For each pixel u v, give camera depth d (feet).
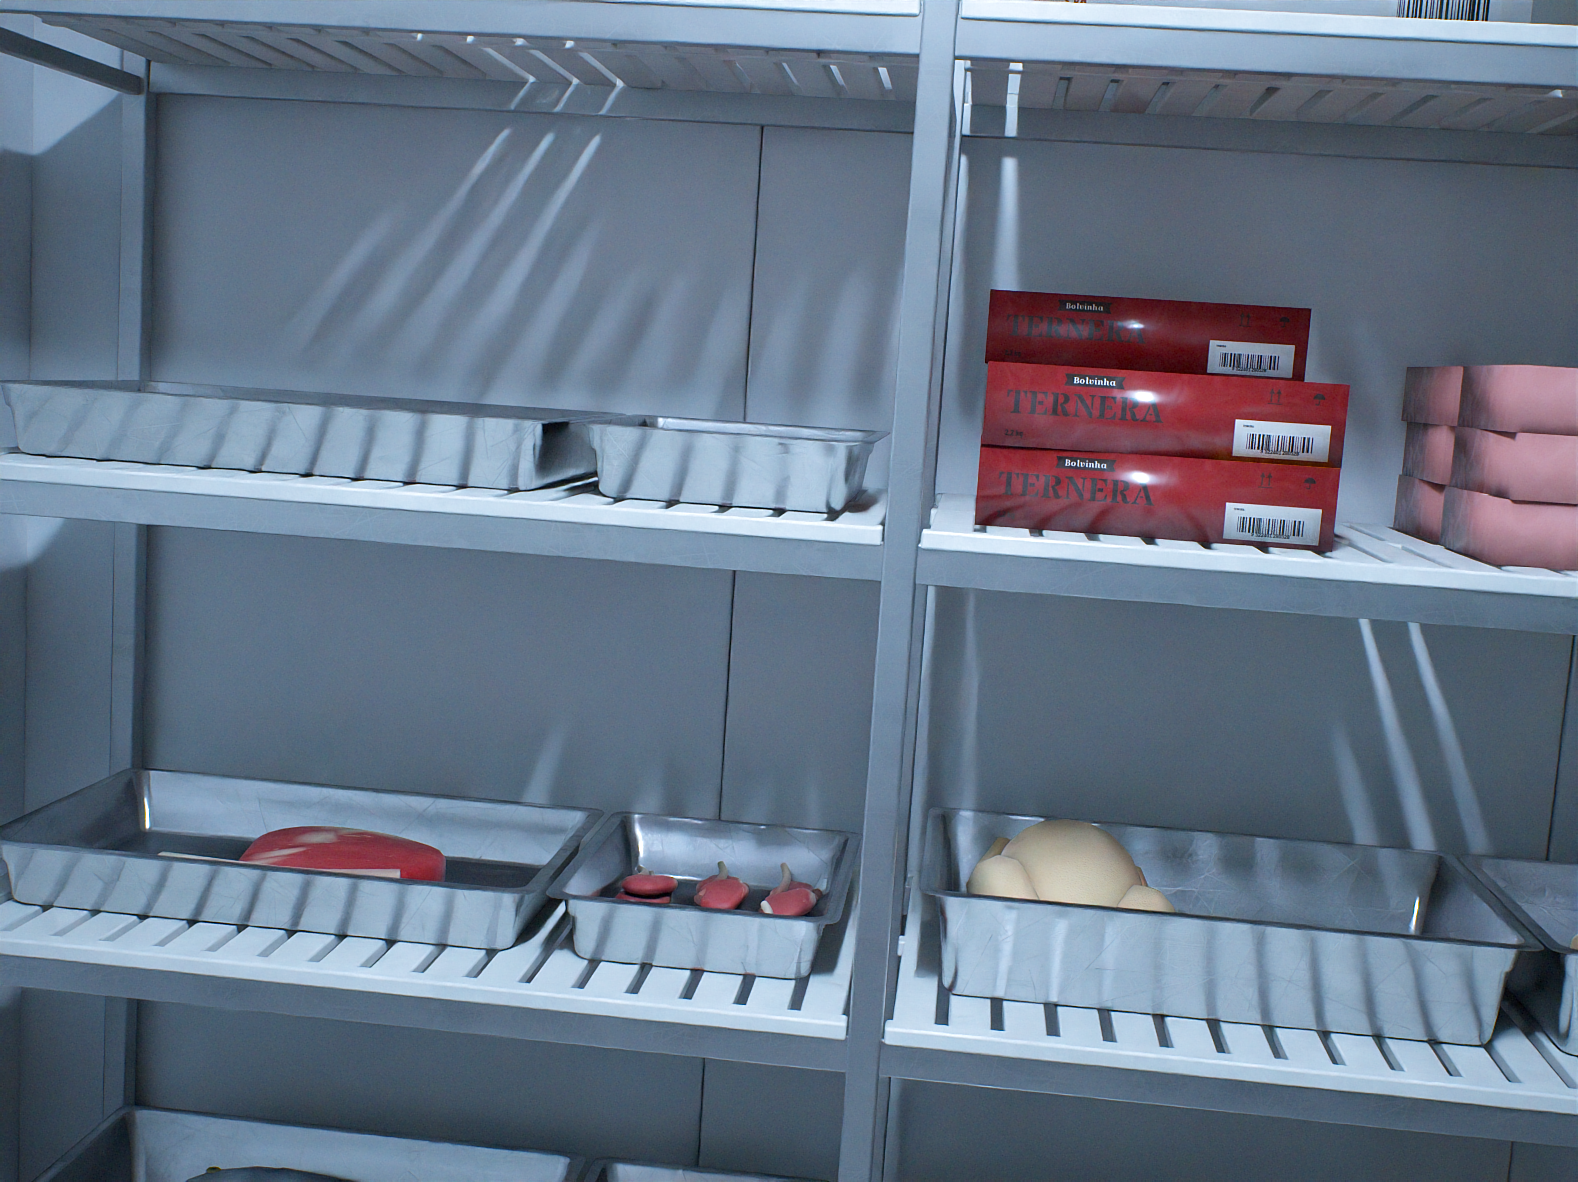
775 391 6.530
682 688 6.693
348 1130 6.587
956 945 5.276
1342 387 4.989
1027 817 6.175
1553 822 6.424
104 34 5.942
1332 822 6.500
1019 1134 6.756
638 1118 6.906
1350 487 6.357
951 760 6.619
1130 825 6.153
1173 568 4.809
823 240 6.449
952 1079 5.040
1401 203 6.229
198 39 5.917
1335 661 6.433
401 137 6.565
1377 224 6.245
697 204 6.481
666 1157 6.913
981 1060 5.025
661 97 6.334
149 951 5.248
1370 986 5.163
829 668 6.627
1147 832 6.131
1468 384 5.405
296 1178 6.330
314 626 6.814
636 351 6.566
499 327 6.608
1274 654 6.452
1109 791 6.571
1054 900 5.466
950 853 6.168
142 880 5.511
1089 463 5.089
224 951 5.294
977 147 6.356
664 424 6.140
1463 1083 4.896
